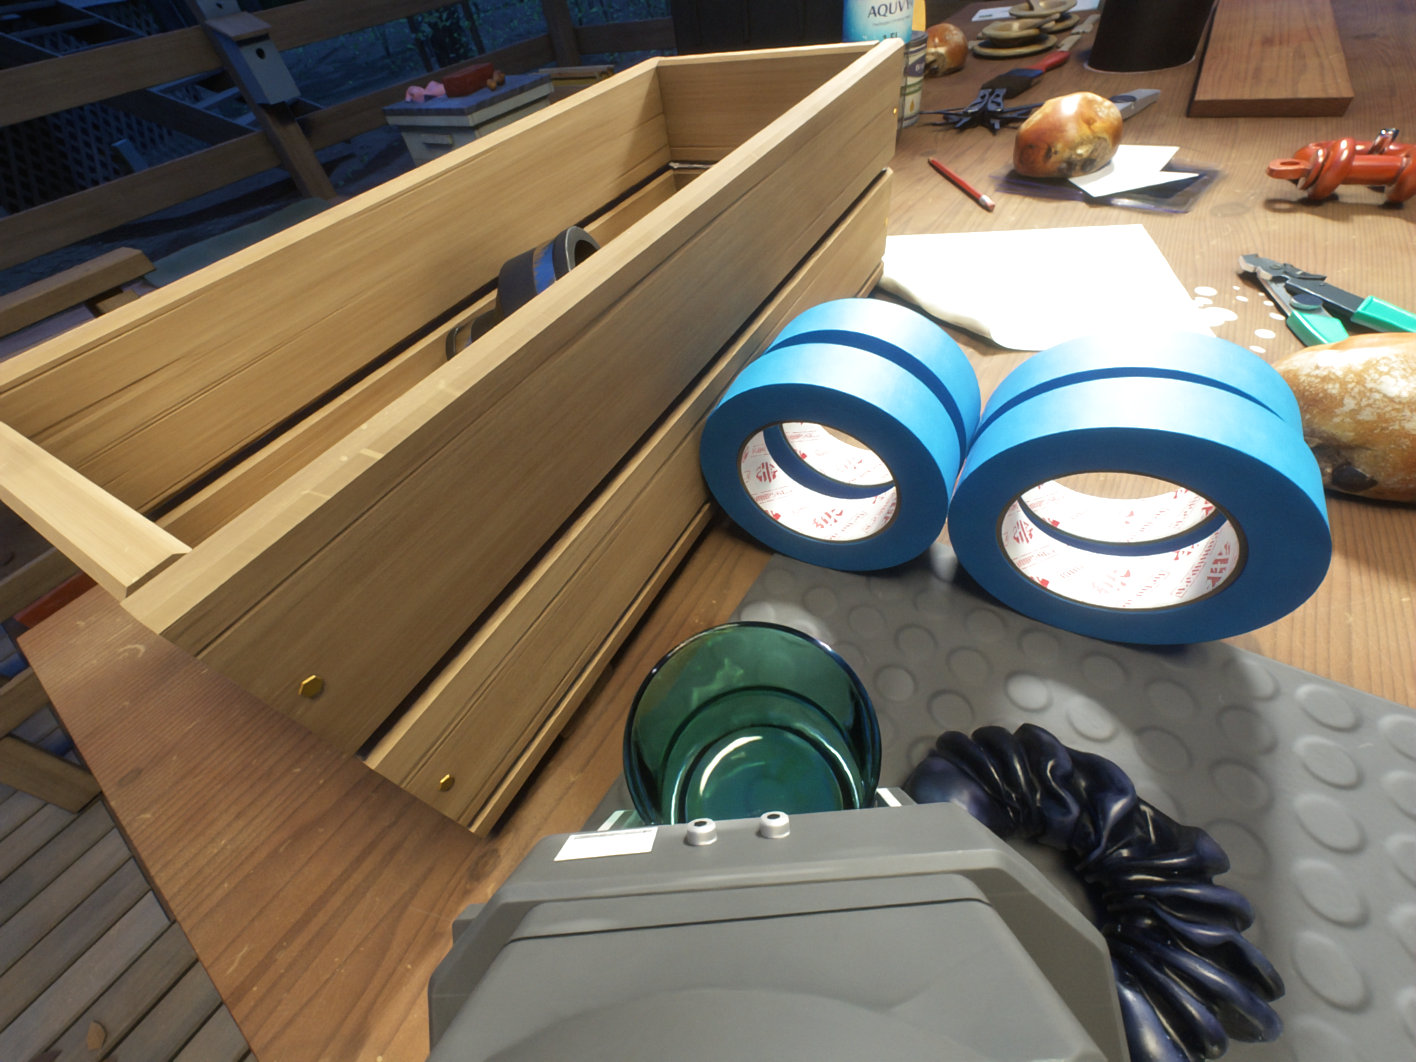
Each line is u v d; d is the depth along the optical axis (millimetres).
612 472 245
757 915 92
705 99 460
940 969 75
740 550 337
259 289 275
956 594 291
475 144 355
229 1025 855
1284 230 487
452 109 2136
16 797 1167
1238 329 408
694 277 247
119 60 1888
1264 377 213
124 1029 872
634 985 78
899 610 290
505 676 213
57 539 141
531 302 189
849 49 391
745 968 79
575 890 104
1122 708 243
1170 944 171
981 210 600
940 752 225
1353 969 180
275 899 244
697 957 83
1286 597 204
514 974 84
